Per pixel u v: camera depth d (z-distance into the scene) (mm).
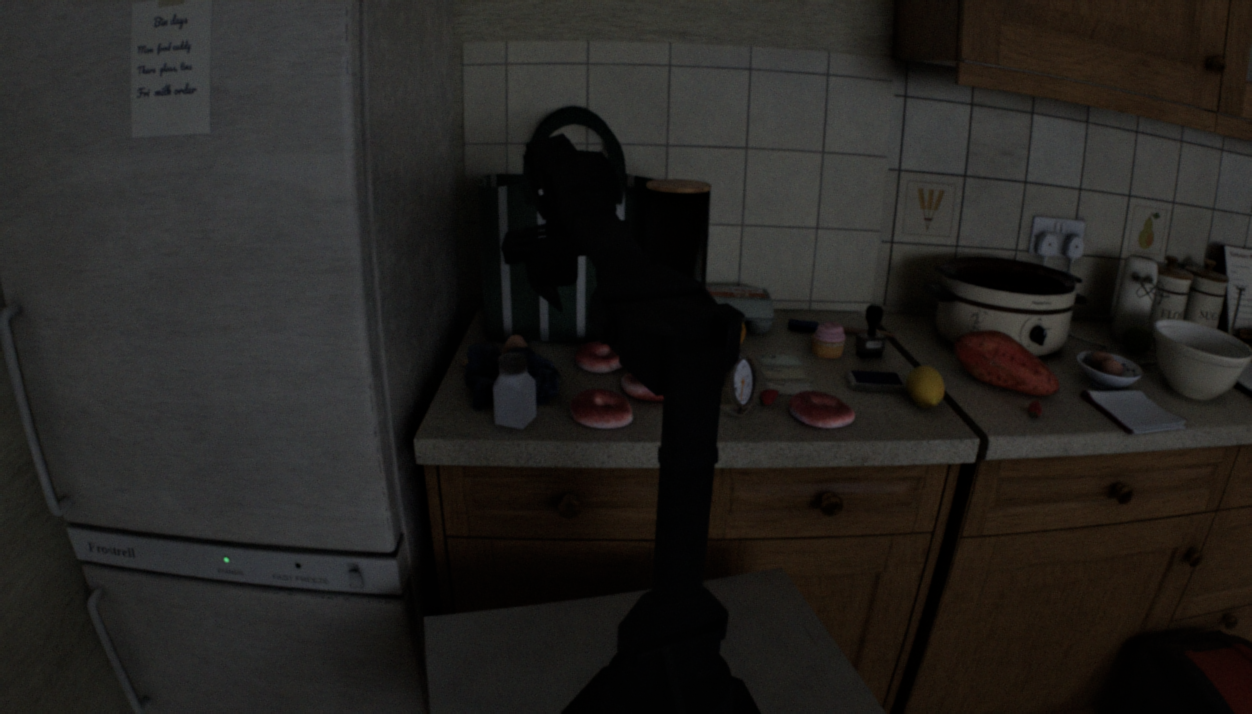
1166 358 1179
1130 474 1108
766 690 799
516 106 1416
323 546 1013
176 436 945
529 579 1160
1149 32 1067
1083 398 1169
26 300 863
